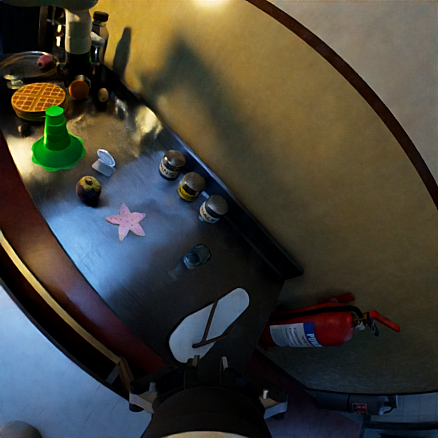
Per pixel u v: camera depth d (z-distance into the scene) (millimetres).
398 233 375
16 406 148
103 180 453
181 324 370
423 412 823
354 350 657
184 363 338
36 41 521
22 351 220
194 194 533
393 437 1253
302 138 409
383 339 540
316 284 597
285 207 524
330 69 305
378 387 705
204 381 334
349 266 495
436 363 427
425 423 703
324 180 428
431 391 488
